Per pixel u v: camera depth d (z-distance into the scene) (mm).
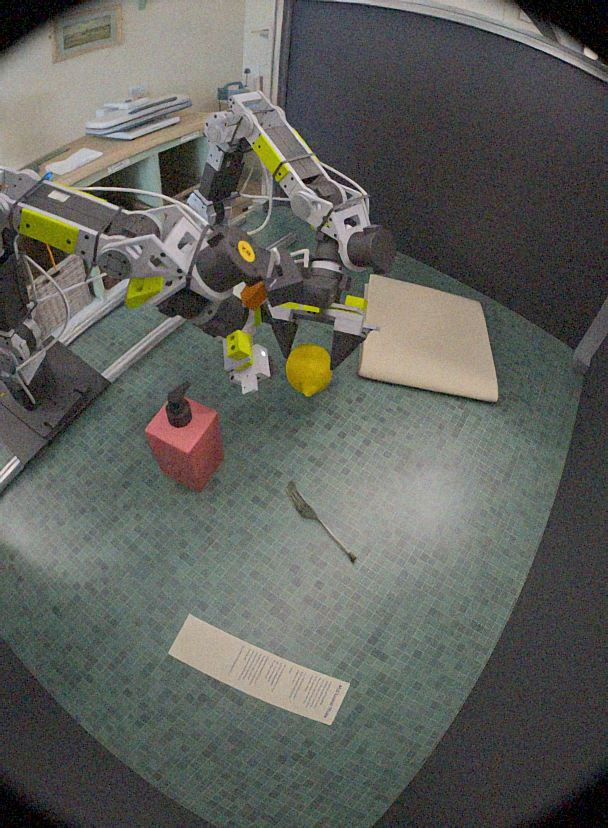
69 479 667
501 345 920
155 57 1809
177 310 478
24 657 483
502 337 937
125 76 1766
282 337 714
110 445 711
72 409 713
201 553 620
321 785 425
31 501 636
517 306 981
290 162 593
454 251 992
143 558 606
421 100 736
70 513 633
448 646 553
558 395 849
